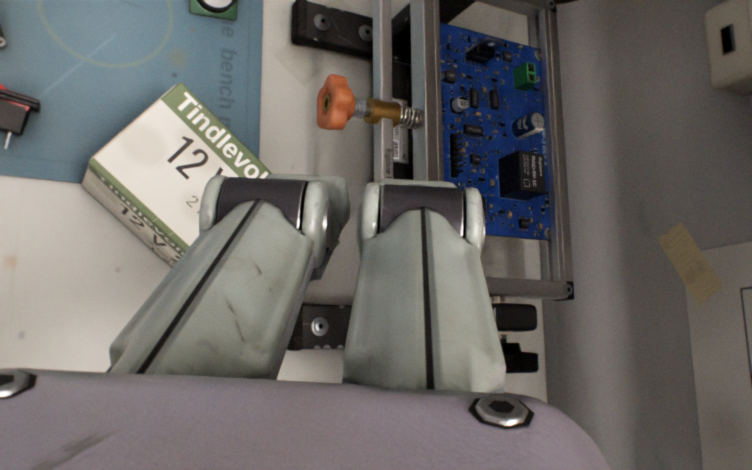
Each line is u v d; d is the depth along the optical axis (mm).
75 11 335
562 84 483
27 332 303
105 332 319
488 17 472
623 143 428
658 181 402
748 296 345
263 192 107
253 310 78
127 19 347
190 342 66
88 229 323
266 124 377
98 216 326
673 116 396
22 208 310
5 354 297
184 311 70
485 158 312
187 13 363
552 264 326
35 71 321
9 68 316
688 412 372
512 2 336
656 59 410
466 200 107
